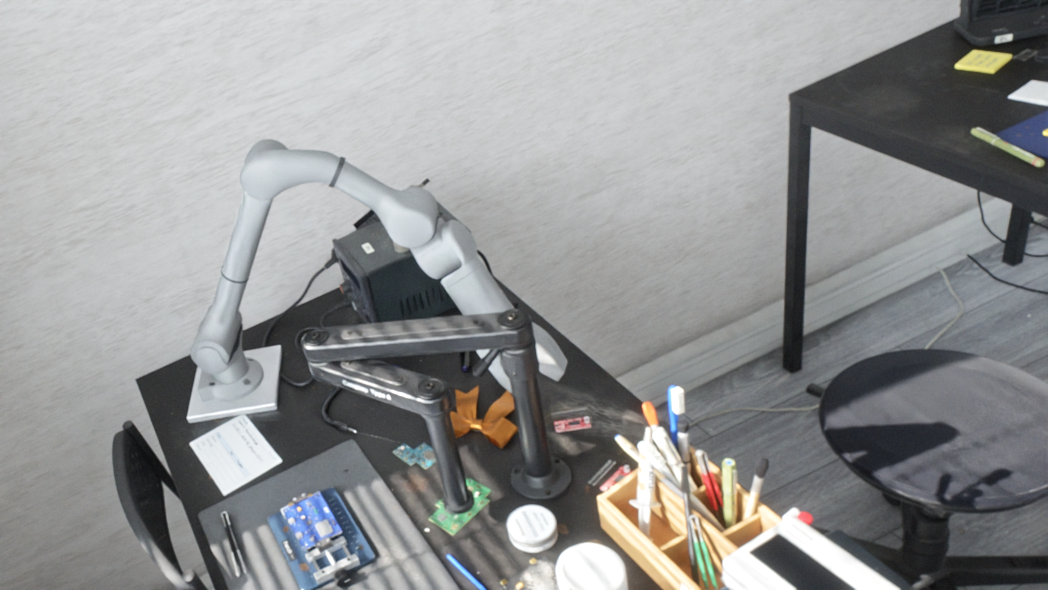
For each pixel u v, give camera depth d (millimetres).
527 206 1934
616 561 906
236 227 1423
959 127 1619
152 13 1523
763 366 2284
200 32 1561
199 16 1548
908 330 2237
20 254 1654
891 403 1498
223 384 1611
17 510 1917
